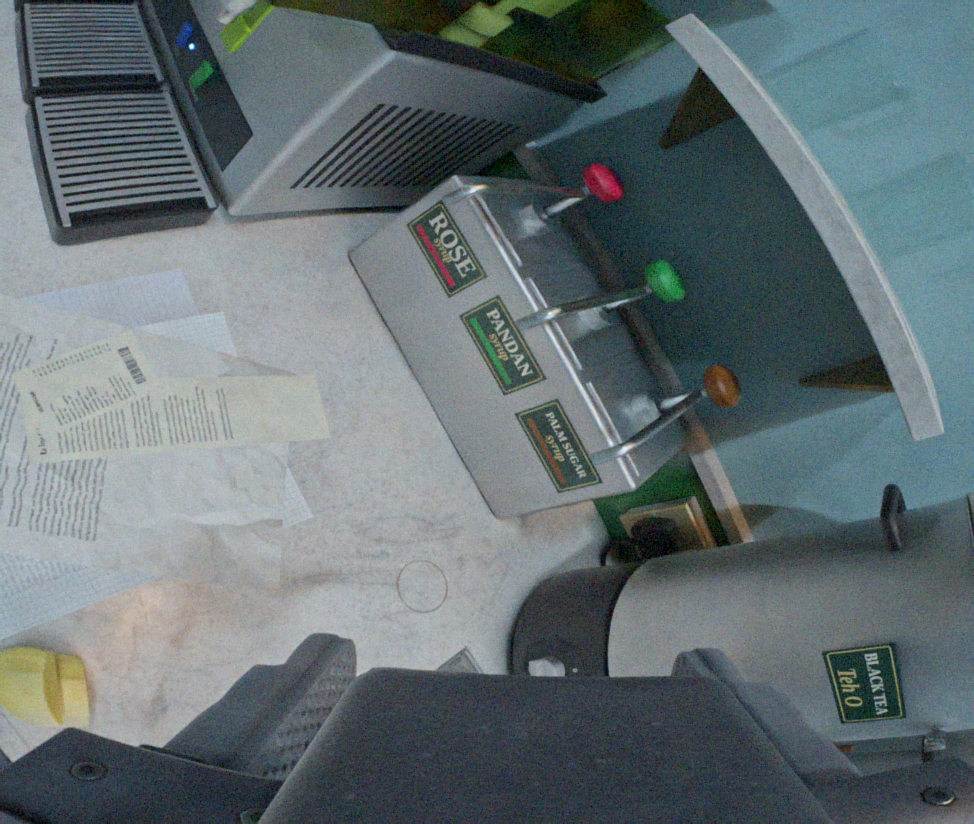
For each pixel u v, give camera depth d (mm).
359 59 333
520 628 553
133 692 329
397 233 542
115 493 370
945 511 346
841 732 339
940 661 280
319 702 106
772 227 504
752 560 439
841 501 563
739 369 584
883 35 342
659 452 541
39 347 356
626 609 482
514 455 565
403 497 547
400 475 553
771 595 394
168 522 391
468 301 527
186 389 433
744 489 629
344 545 489
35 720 251
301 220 566
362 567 493
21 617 295
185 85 449
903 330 326
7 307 343
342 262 586
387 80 355
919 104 360
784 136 318
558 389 509
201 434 431
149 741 321
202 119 450
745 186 501
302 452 491
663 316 611
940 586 299
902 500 385
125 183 405
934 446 482
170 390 423
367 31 320
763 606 392
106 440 377
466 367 558
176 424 419
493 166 628
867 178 426
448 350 563
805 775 67
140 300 425
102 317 399
